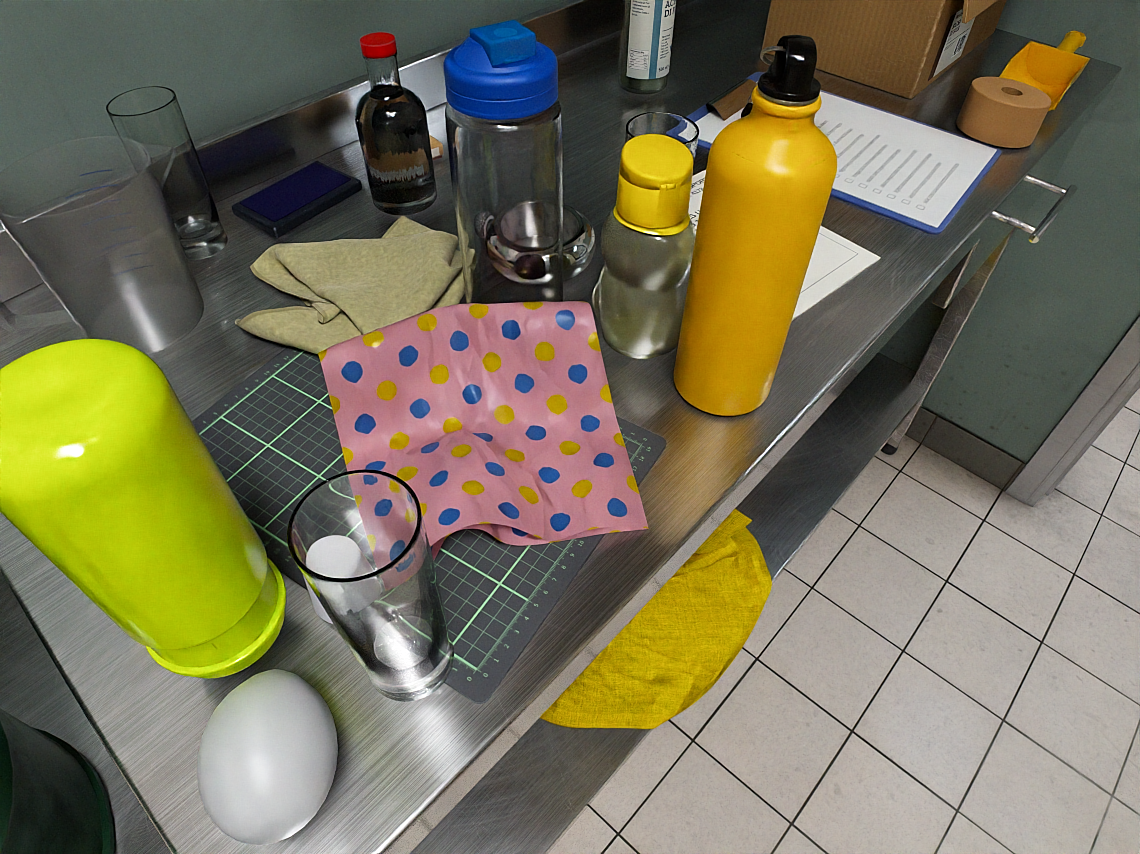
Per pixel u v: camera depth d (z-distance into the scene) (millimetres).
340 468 480
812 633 1342
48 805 503
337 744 338
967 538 1482
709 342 471
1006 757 1188
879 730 1221
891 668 1298
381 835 337
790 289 435
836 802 1144
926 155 772
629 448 493
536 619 409
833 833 1114
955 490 1565
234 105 696
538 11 896
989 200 721
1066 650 1316
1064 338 1291
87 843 536
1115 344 1232
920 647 1322
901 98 878
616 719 1010
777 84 364
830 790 1157
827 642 1330
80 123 602
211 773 302
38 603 414
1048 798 1143
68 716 640
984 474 1575
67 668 388
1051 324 1294
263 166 719
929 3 798
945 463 1616
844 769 1179
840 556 1453
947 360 1489
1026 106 757
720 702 1255
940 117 846
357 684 386
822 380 544
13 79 547
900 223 689
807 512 1259
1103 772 1168
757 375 486
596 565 437
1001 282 1317
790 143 374
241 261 639
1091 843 1096
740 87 849
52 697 652
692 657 1077
